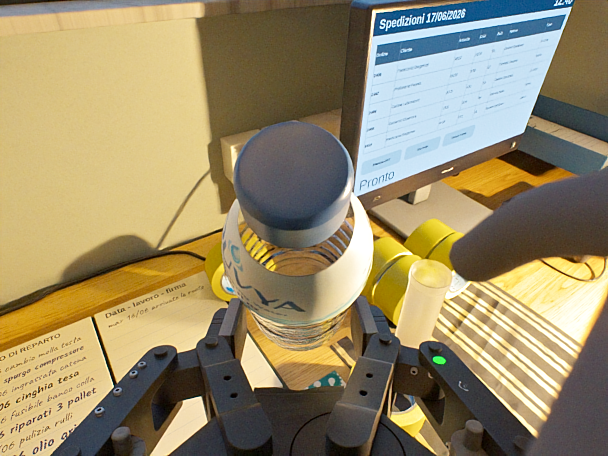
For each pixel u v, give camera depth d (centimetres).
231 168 76.7
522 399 57.7
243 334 19.5
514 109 86.8
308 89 82.0
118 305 67.9
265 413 11.3
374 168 70.2
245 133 78.0
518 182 105.6
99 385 56.5
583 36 112.3
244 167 10.7
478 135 84.0
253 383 57.3
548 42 80.5
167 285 71.8
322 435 11.6
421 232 70.7
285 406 12.8
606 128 109.1
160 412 15.1
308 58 78.2
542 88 125.8
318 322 15.9
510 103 84.5
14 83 54.2
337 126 86.0
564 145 96.0
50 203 65.1
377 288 63.9
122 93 62.5
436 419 14.7
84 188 66.9
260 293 14.1
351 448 10.2
